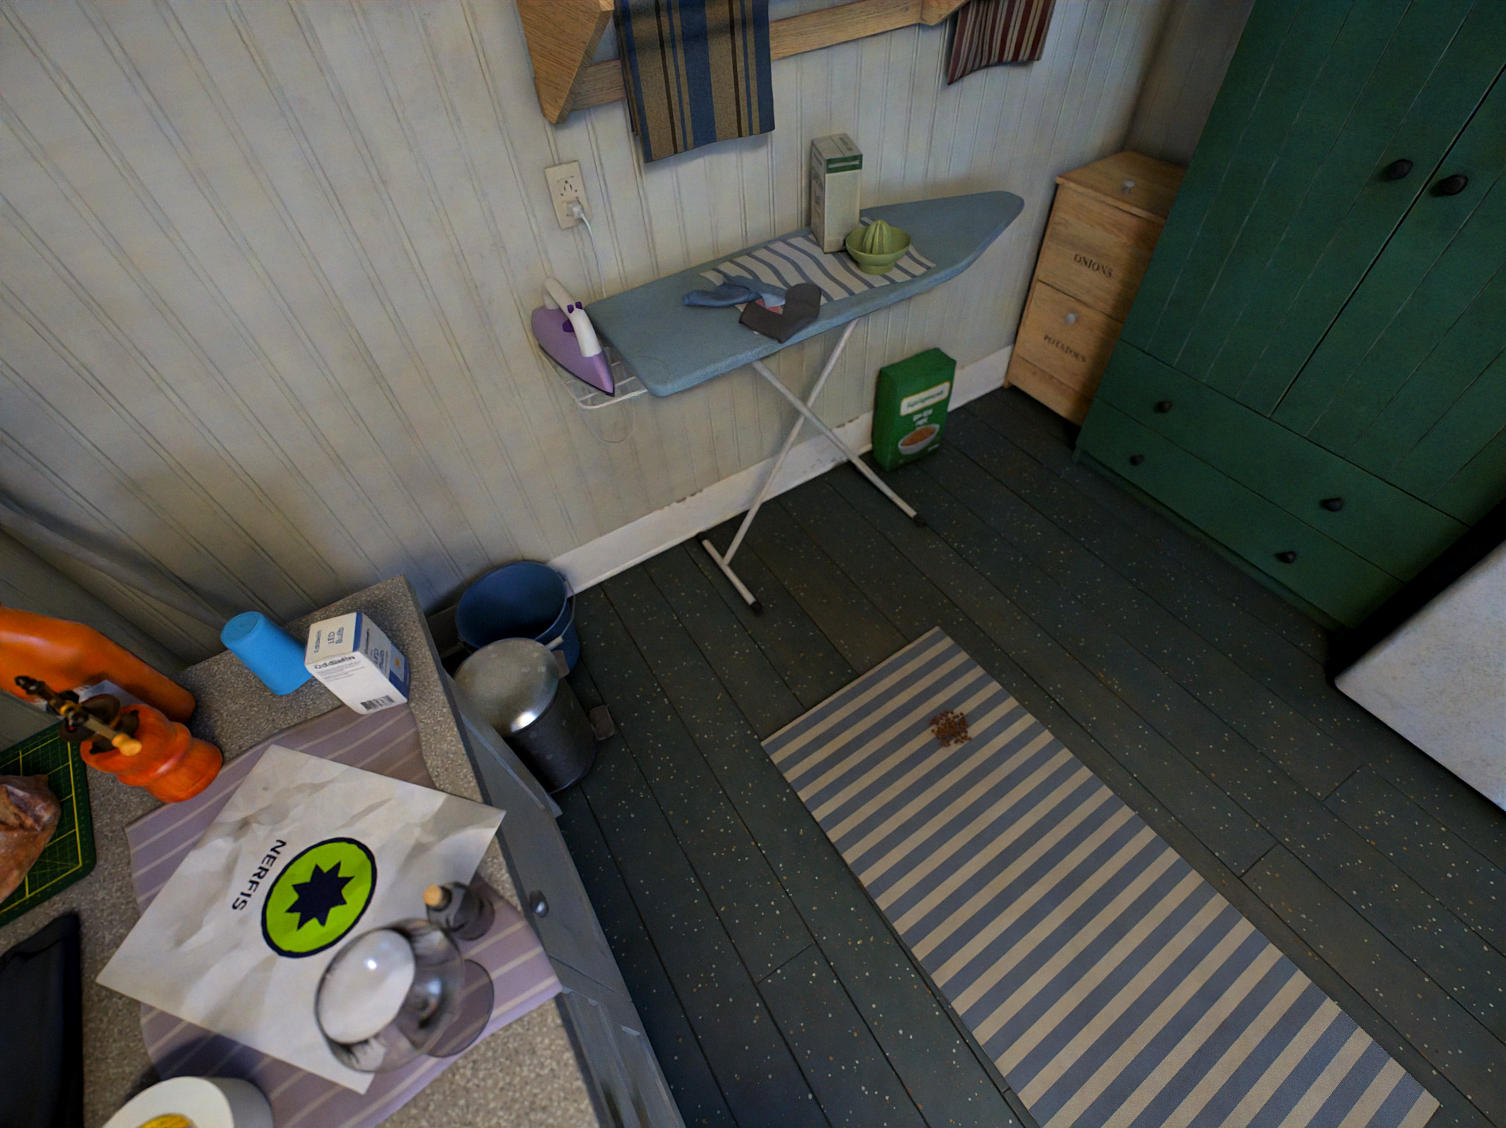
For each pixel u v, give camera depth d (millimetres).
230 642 756
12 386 1060
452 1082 565
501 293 1375
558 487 1783
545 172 1269
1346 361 1464
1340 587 1692
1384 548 1565
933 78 1582
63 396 1103
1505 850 1441
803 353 1941
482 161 1206
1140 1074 1236
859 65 1464
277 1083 571
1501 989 1286
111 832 724
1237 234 1536
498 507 1721
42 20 845
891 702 1751
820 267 1477
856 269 1461
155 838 715
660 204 1431
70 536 1242
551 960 829
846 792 1608
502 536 1790
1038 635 1861
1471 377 1298
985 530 2118
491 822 704
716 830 1579
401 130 1114
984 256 2083
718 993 1369
